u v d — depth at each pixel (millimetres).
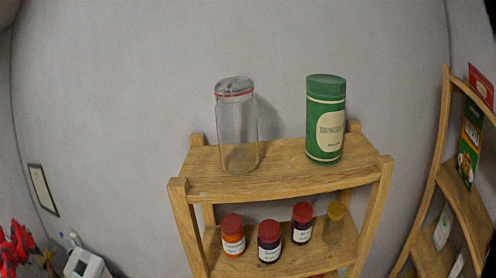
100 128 664
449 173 410
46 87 611
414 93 560
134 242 853
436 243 459
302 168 473
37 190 870
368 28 514
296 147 556
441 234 429
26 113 665
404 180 687
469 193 230
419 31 474
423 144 625
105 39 557
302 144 565
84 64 583
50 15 491
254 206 734
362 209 734
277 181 446
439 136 436
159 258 873
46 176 801
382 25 502
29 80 593
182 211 450
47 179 808
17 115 677
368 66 554
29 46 521
